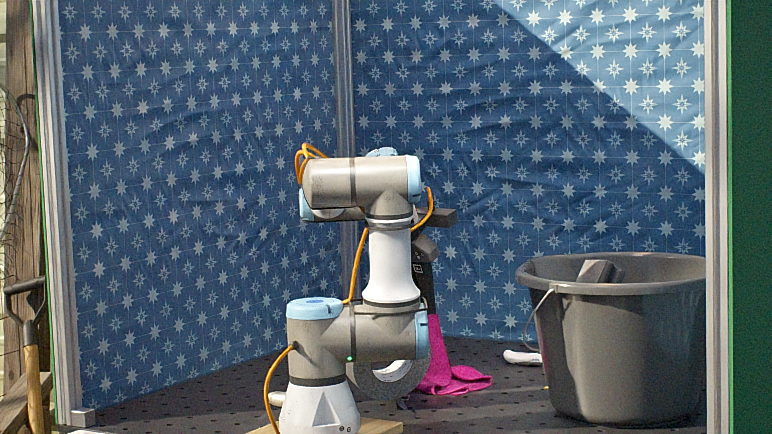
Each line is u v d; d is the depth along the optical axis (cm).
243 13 291.9
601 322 232.6
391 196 227.2
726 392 189.1
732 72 183.9
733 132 185.0
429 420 247.3
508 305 306.9
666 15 281.4
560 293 235.2
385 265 230.3
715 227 187.9
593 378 235.9
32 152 390.1
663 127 284.4
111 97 261.1
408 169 227.0
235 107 290.8
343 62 317.5
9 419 375.4
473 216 308.7
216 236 287.3
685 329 234.3
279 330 305.8
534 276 238.5
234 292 292.7
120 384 265.8
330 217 246.0
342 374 234.2
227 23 287.7
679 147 283.2
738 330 189.3
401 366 257.6
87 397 258.8
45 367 398.7
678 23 280.3
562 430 238.4
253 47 295.0
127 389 267.4
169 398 268.7
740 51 186.1
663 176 285.6
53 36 245.2
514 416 248.0
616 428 238.5
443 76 308.4
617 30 287.0
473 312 311.5
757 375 196.4
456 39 305.8
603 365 234.5
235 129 291.1
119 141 263.2
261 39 297.1
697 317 235.5
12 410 379.1
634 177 288.8
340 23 316.7
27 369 382.4
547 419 245.4
